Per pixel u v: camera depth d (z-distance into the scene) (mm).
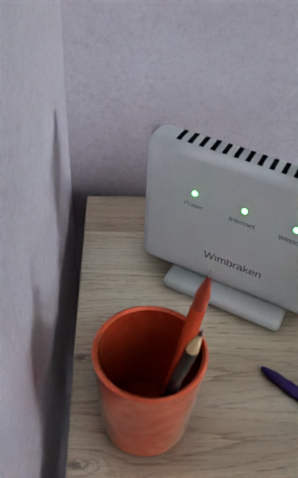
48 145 398
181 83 503
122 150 559
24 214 304
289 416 382
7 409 252
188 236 449
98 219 549
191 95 513
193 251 457
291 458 356
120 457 354
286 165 376
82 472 344
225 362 419
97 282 481
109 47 473
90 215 553
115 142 551
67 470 344
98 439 363
